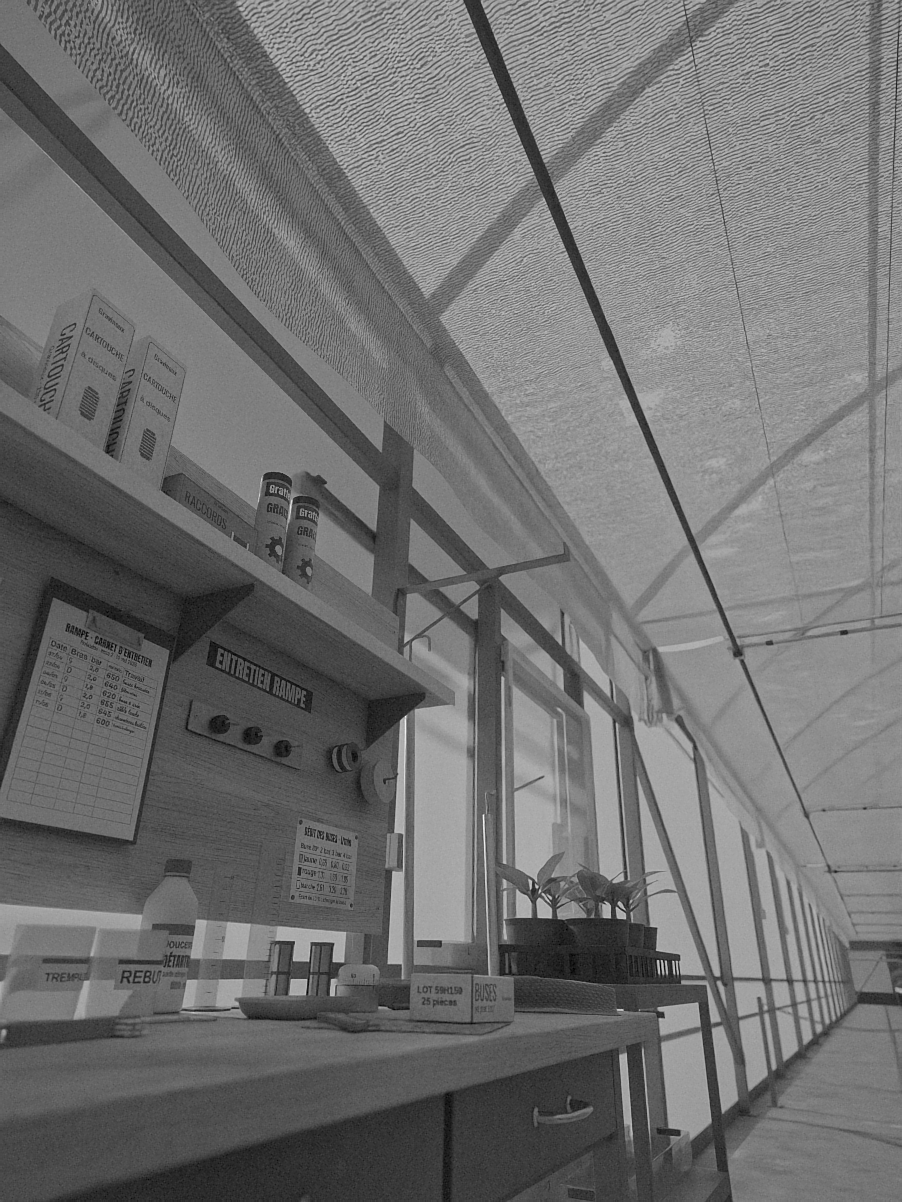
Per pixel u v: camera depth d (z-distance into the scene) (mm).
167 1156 410
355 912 1555
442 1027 843
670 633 4604
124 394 1091
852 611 4304
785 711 5913
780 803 8933
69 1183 361
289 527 1417
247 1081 468
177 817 1182
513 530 2943
